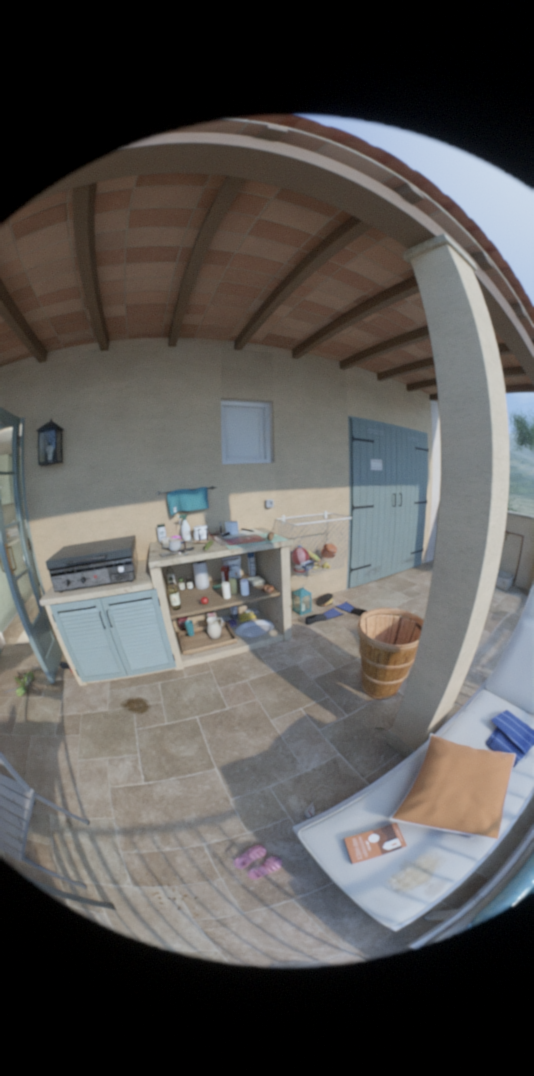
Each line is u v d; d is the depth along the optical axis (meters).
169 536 2.109
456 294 0.496
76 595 1.313
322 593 3.029
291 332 1.843
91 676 1.423
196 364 1.864
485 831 0.268
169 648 1.693
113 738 1.050
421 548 3.782
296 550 2.565
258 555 2.443
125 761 0.918
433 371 2.406
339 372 2.520
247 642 2.089
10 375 1.027
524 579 2.659
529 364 1.140
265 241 0.728
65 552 1.414
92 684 1.452
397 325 1.568
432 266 0.502
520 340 0.901
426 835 0.381
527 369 1.229
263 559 2.343
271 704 1.496
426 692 0.920
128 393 1.669
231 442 2.339
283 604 2.103
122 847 0.395
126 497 1.869
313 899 0.284
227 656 1.982
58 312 0.787
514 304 0.774
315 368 2.382
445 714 0.968
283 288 1.118
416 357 2.126
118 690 1.461
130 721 1.217
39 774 0.563
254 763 1.054
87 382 1.465
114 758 0.914
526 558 2.620
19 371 1.070
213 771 0.980
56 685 1.320
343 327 1.595
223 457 2.271
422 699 0.939
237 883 0.361
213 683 1.671
